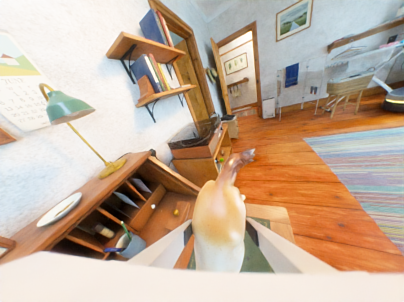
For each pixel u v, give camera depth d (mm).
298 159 1336
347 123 1537
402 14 1320
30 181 317
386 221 640
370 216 690
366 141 1170
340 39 1645
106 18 537
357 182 881
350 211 753
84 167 439
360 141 1200
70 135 407
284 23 1827
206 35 2107
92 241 339
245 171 1506
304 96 2348
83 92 449
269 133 2100
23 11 316
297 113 2385
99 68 505
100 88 507
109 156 528
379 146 1063
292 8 1695
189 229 89
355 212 738
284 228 295
